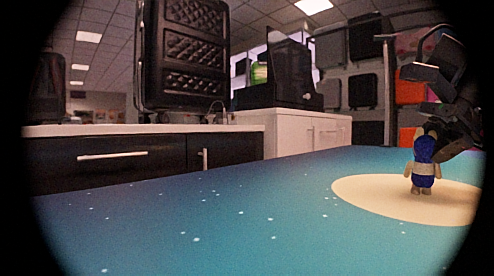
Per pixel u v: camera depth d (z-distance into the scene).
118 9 3.362
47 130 0.406
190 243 0.185
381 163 0.593
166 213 0.253
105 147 0.506
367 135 2.764
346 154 0.817
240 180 0.419
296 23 4.081
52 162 0.418
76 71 6.772
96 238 0.182
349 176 0.442
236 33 4.718
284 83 1.015
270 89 0.972
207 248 0.177
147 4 0.765
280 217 0.242
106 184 0.510
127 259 0.154
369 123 2.736
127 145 0.547
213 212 0.258
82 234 0.186
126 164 0.546
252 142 0.908
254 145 0.918
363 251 0.165
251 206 0.278
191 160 0.694
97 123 10.727
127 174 0.549
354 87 2.792
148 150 0.590
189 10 0.843
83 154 0.469
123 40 4.716
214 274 0.143
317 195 0.320
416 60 0.280
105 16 3.525
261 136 0.950
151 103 0.775
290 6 3.588
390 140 2.452
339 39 2.936
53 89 1.108
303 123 1.085
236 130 0.834
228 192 0.340
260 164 0.606
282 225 0.221
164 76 0.789
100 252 0.159
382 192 0.323
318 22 4.159
